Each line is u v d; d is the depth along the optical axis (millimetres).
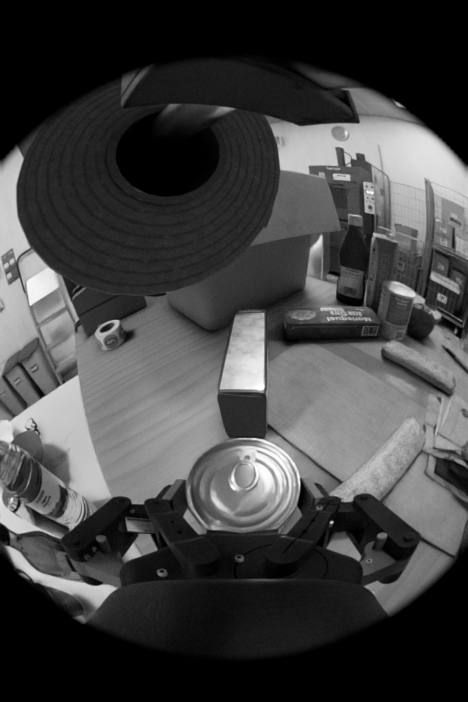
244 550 62
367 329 382
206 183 82
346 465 222
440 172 972
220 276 403
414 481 175
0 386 1229
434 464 174
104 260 75
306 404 303
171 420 314
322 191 392
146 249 84
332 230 434
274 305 538
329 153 2272
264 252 436
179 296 503
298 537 61
